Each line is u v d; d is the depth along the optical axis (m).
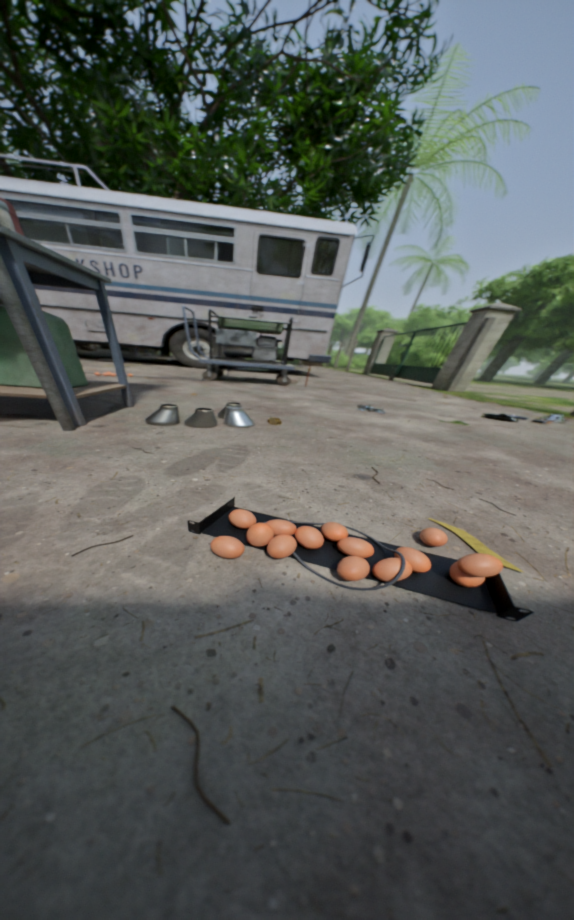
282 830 0.186
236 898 0.161
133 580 0.373
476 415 2.061
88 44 4.371
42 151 4.557
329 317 4.171
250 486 0.665
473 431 1.494
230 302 3.979
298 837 0.183
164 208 3.295
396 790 0.207
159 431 1.035
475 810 0.201
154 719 0.236
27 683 0.253
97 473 0.667
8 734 0.220
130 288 3.812
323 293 3.954
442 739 0.238
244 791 0.201
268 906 0.160
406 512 0.605
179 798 0.195
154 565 0.401
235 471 0.742
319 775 0.212
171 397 1.762
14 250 0.682
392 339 6.910
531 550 0.508
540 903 0.167
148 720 0.235
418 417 1.779
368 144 5.112
